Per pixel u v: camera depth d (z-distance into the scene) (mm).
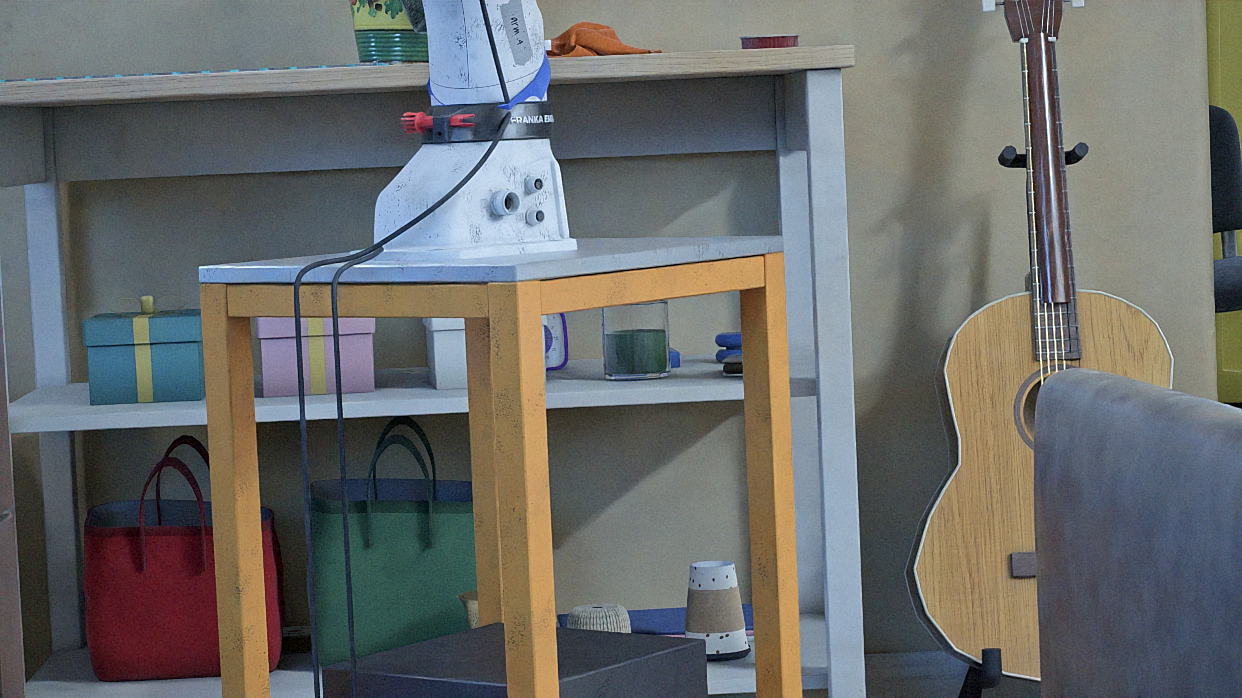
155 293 3981
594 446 4012
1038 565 1246
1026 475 3774
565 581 4024
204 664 3675
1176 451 1034
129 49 3957
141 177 3905
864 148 3994
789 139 3861
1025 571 3751
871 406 4019
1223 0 7728
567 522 4019
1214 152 6449
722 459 4018
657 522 4022
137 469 3997
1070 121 3999
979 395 3785
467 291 2687
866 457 4023
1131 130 4002
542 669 2685
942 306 4012
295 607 4017
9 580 1411
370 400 3510
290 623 4018
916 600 3808
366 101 3906
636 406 4010
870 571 4035
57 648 3936
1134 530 1078
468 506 3667
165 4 3954
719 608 3646
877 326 4011
